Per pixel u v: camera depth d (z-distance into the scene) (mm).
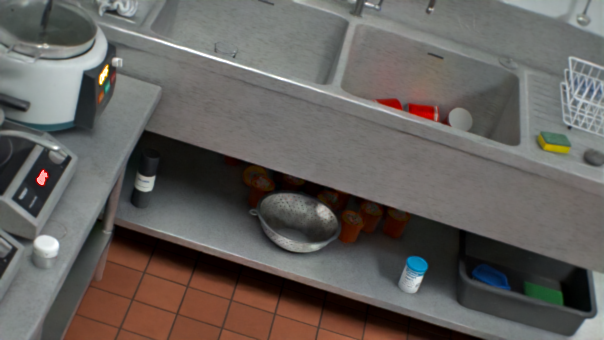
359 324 4253
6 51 3130
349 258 4209
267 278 4327
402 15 4186
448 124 4150
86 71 3239
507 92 4168
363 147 3737
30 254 2894
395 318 4335
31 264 2866
